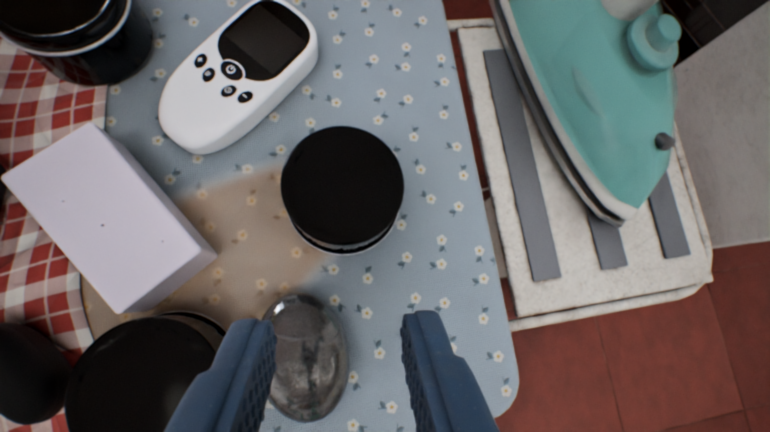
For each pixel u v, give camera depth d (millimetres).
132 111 256
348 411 239
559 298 281
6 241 230
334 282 252
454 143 282
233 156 259
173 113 237
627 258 295
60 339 224
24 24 210
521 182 291
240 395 74
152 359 191
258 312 243
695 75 370
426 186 273
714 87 354
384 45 290
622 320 1190
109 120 252
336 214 218
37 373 195
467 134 286
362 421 239
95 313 230
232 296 242
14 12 211
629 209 263
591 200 279
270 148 263
